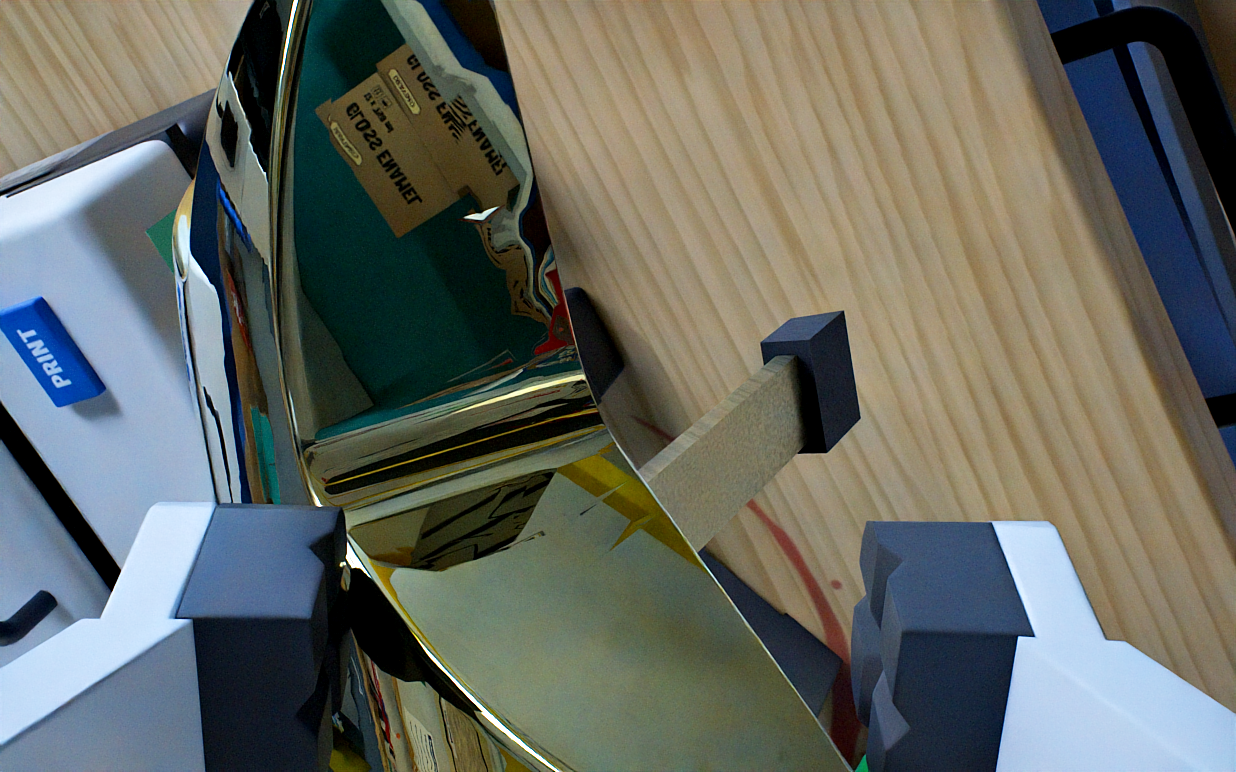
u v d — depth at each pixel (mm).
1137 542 521
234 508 133
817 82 482
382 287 149
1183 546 515
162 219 507
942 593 127
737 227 519
